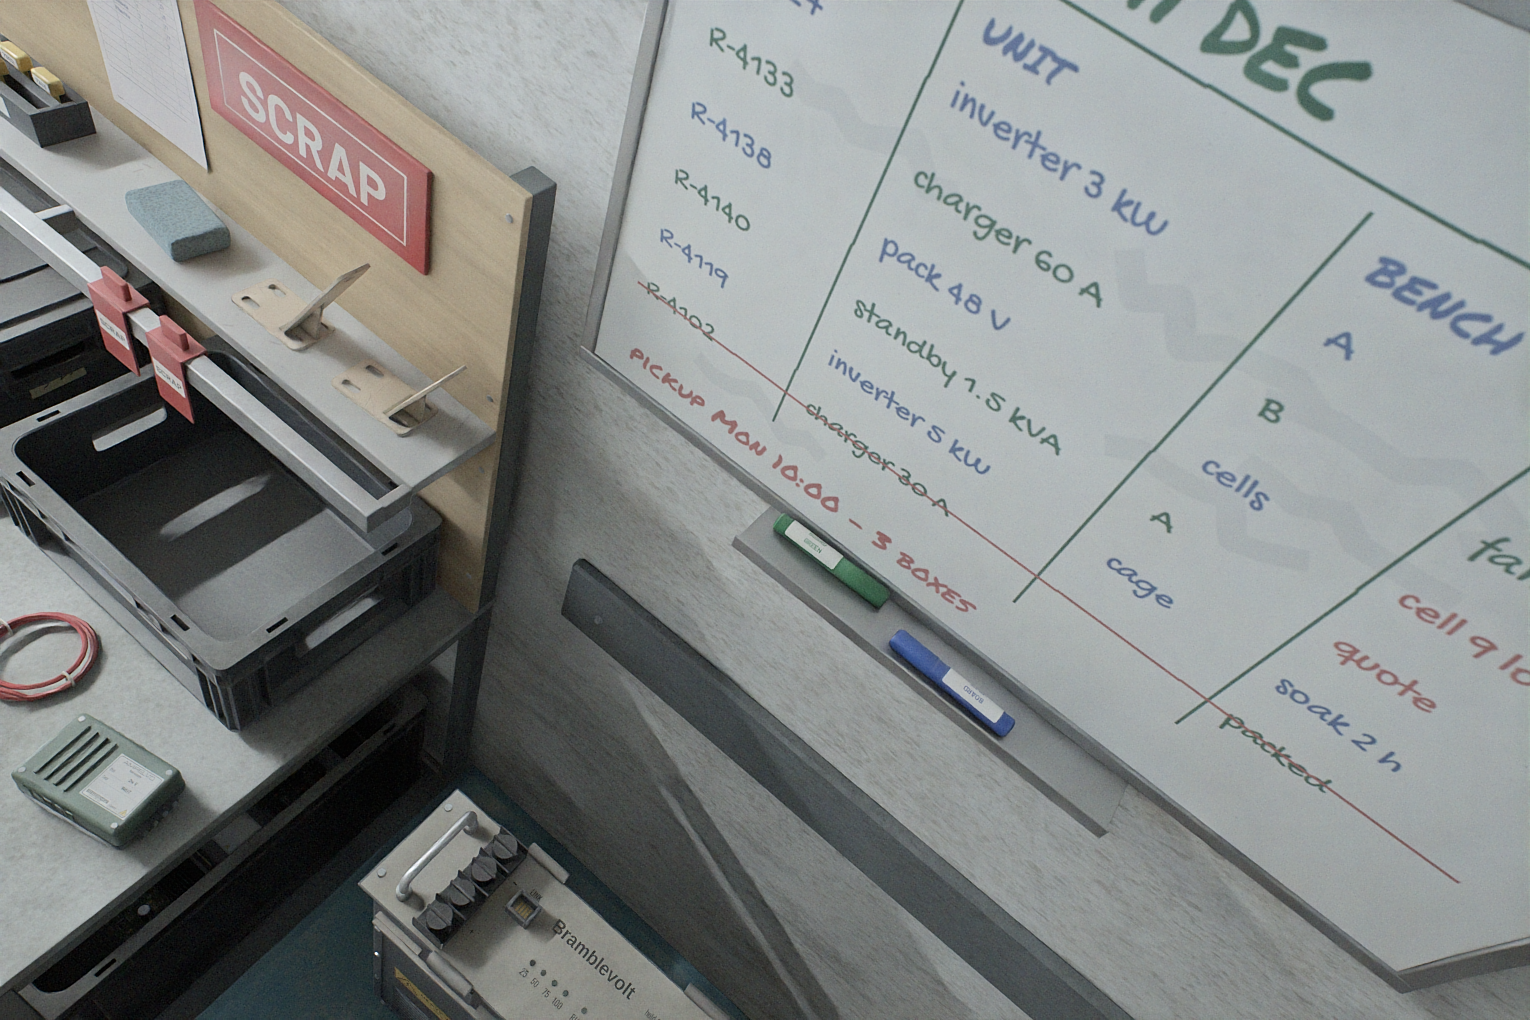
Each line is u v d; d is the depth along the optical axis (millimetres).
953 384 776
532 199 873
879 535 913
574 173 907
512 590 1419
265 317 1093
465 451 1065
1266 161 573
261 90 990
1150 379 682
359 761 1593
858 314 793
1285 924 898
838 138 721
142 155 1191
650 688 1298
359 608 1244
